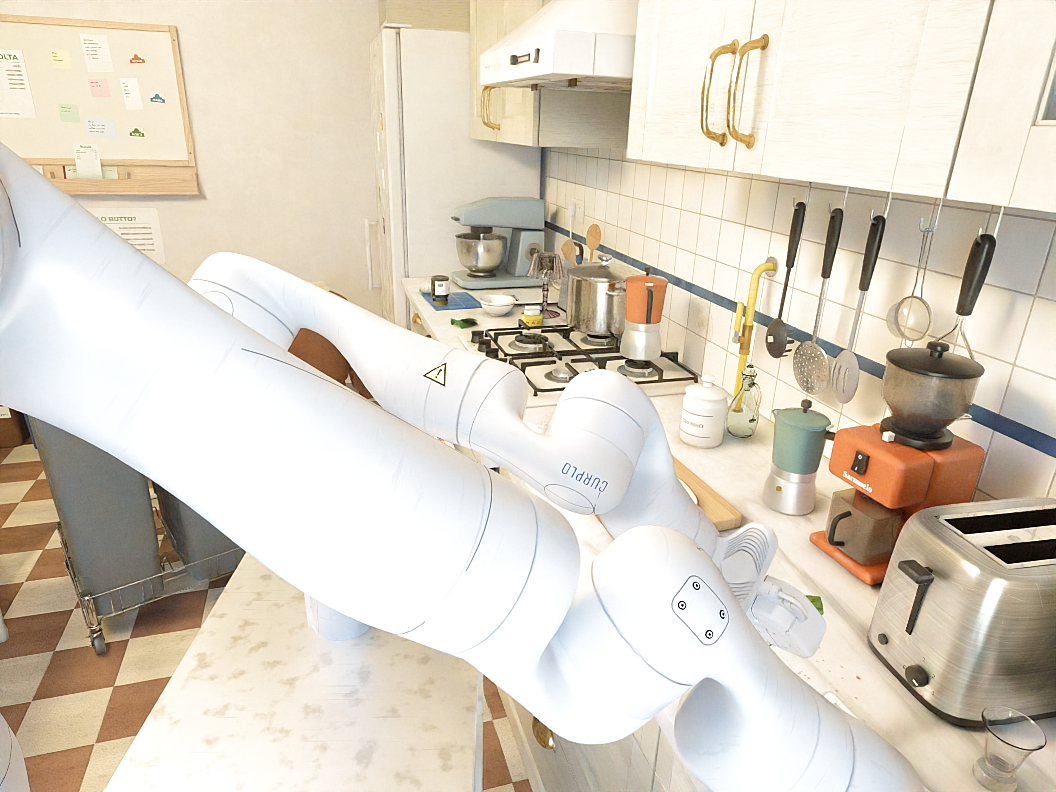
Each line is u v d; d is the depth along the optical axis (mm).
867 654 855
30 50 2978
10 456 3200
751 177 1528
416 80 2573
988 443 1031
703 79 1104
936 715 769
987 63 646
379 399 518
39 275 198
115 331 207
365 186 3590
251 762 832
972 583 709
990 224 999
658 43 1245
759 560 540
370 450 221
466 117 2673
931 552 757
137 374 209
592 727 295
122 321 208
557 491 468
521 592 244
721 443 1419
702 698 337
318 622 1027
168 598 2300
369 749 854
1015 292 972
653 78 1270
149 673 1991
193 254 3467
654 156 1278
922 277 1119
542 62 1356
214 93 3245
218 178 3377
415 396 497
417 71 2563
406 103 2592
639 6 1285
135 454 219
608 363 1850
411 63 2548
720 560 554
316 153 3466
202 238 3453
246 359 219
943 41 688
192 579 2398
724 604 290
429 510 223
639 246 2080
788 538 1094
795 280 1416
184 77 3187
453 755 850
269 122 3355
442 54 2568
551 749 1341
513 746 1796
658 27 1239
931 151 712
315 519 212
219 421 212
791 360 1449
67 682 1951
